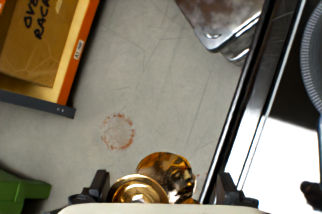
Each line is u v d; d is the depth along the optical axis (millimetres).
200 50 1655
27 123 2009
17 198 1754
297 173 594
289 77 603
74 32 1766
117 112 1802
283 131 604
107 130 1819
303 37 595
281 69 608
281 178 603
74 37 1765
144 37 1761
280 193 603
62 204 1904
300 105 595
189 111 1666
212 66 1632
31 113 2001
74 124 1892
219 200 277
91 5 1759
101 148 1828
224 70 1612
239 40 1307
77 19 1763
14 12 1520
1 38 1533
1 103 2089
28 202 1988
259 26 715
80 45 1789
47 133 1955
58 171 1920
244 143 626
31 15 1592
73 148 1890
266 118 615
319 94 584
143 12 1768
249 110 625
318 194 581
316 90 586
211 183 745
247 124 625
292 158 598
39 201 1960
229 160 635
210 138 1626
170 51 1709
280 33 608
